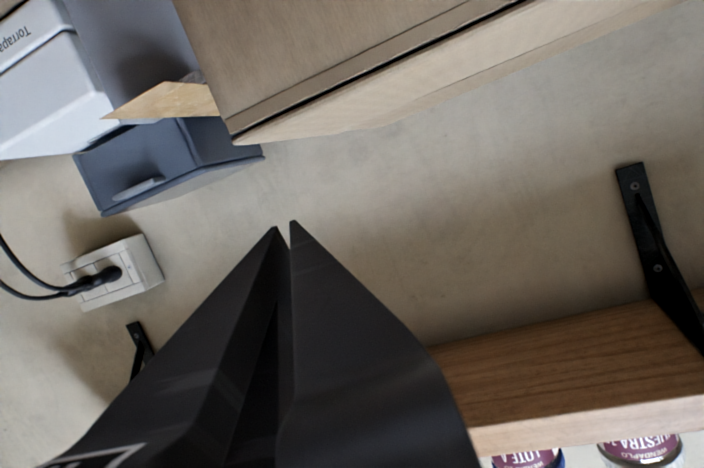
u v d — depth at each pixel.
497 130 0.442
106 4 0.246
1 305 0.714
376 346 0.062
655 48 0.389
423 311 0.517
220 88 0.154
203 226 0.568
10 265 0.684
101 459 0.053
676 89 0.393
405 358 0.058
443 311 0.510
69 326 0.685
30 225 0.650
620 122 0.411
